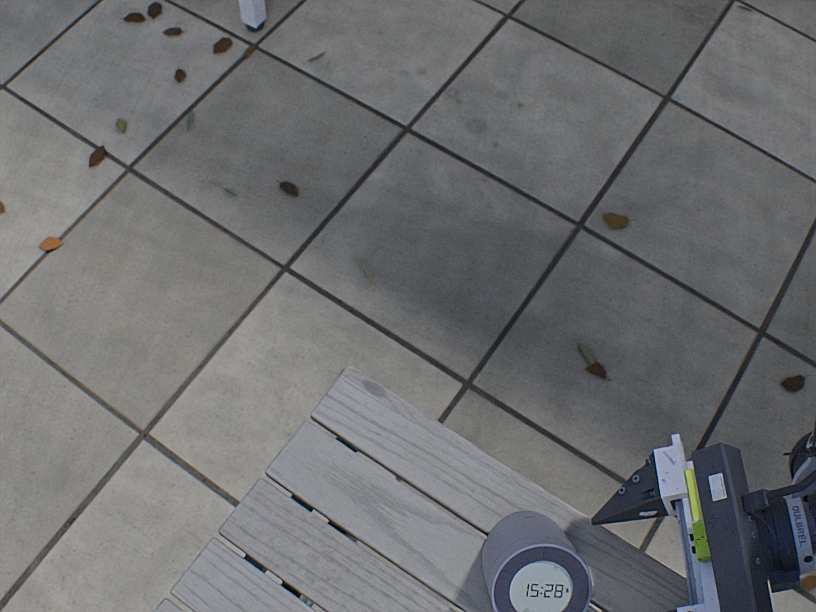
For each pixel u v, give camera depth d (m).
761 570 0.575
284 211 1.779
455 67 1.960
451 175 1.826
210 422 1.574
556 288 1.710
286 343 1.647
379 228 1.765
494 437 1.570
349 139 1.863
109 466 1.531
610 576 0.758
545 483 1.532
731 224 1.786
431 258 1.735
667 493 0.679
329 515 0.781
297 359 1.633
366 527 0.777
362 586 0.752
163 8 2.037
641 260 1.744
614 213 1.792
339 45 1.985
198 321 1.664
